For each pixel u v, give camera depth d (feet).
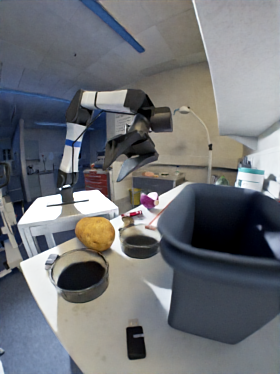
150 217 1.401
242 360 0.194
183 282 0.254
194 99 4.833
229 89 0.862
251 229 0.483
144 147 1.032
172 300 0.309
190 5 1.686
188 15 1.989
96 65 4.536
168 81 5.214
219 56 0.515
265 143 1.789
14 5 1.211
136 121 1.089
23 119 9.044
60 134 15.355
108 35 2.874
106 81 6.071
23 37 2.137
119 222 1.298
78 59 3.922
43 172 13.332
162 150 6.437
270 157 1.242
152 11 1.995
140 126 1.058
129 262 0.752
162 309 0.444
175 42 3.152
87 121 1.491
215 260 0.181
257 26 0.258
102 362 0.243
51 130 14.211
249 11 0.213
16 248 3.734
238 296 0.192
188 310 0.275
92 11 1.907
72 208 1.608
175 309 0.301
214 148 4.958
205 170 5.425
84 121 1.467
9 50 2.387
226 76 0.695
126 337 0.314
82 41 2.982
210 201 0.714
